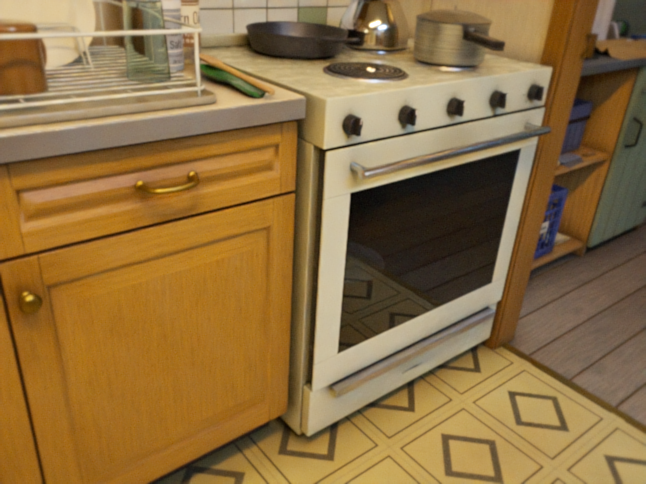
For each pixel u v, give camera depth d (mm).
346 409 1569
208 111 1000
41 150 857
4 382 984
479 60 1449
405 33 1614
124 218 1002
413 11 1881
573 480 1501
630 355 1984
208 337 1229
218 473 1454
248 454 1511
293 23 1614
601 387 1828
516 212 1708
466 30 1373
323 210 1210
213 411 1326
